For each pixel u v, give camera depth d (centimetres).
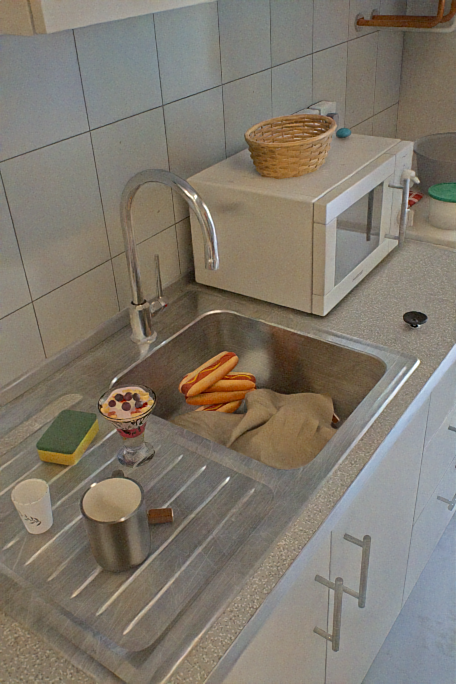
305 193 125.2
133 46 119.3
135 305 130.5
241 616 78.4
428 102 218.4
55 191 113.9
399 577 148.6
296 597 93.5
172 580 83.5
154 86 126.5
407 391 113.3
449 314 134.0
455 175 179.0
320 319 135.0
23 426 110.9
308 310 134.5
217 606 79.3
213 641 75.9
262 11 147.8
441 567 183.2
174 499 95.5
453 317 132.9
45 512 89.5
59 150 112.2
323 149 134.2
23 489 91.0
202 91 138.5
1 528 92.6
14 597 82.1
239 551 86.2
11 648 76.5
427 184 187.2
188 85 134.4
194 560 86.1
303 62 167.7
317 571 98.1
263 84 155.9
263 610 80.2
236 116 150.7
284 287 135.2
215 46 137.9
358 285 146.5
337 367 128.9
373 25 182.2
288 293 135.3
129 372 123.6
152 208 135.8
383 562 131.6
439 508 165.6
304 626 100.4
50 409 114.4
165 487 97.6
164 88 128.9
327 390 132.7
